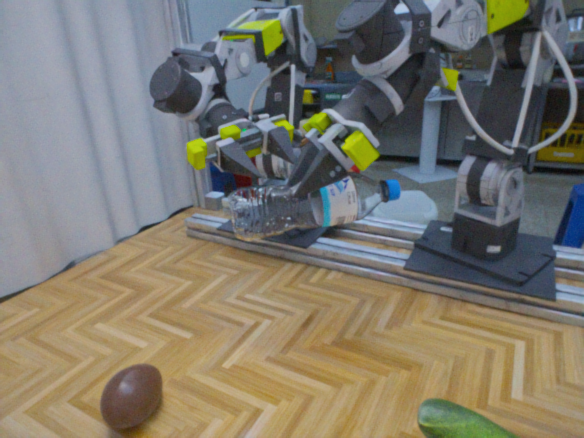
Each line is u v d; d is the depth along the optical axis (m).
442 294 0.640
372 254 0.694
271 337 0.570
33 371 0.532
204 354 0.545
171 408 0.465
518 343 0.534
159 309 0.646
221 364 0.526
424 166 4.033
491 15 0.458
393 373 0.497
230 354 0.542
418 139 4.283
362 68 0.420
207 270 0.752
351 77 4.704
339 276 0.710
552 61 0.562
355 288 0.673
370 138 0.382
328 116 0.460
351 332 0.571
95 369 0.529
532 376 0.482
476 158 0.602
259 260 0.778
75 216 0.804
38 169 0.723
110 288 0.711
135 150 0.902
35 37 0.686
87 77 0.778
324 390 0.478
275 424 0.438
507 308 0.596
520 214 0.626
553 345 0.527
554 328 0.557
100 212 0.829
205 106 0.565
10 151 0.669
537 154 3.898
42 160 0.732
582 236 2.167
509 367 0.496
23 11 0.666
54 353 0.562
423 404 0.354
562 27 0.531
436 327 0.572
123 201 0.886
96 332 0.600
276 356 0.534
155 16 0.889
